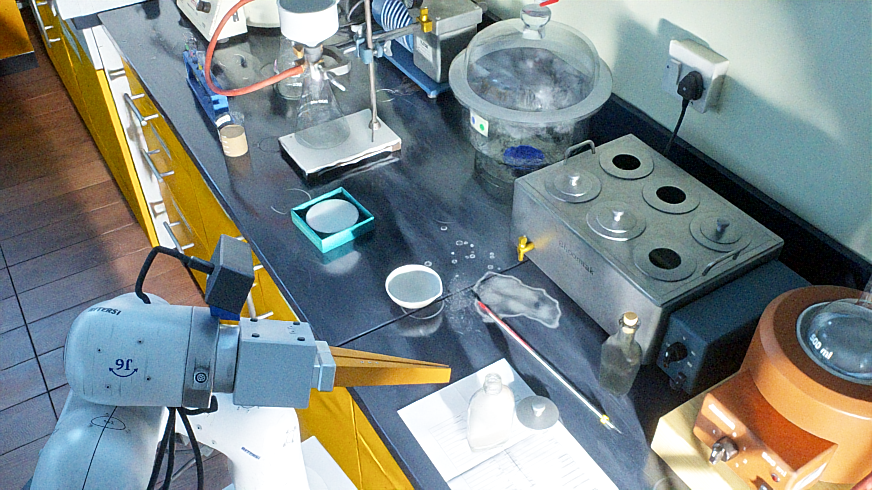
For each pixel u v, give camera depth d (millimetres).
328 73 1392
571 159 1282
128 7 1998
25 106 3325
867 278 1149
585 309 1196
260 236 1350
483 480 1003
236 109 1646
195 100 1672
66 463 563
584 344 1172
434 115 1630
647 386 1114
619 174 1247
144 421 651
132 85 2063
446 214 1394
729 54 1244
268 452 795
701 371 1053
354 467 1417
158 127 1942
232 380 600
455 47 1639
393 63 1759
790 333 900
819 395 845
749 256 1111
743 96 1250
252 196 1431
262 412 788
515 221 1282
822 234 1204
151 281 2551
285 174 1480
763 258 1124
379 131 1544
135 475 586
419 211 1400
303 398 612
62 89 3427
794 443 864
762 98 1221
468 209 1405
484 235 1353
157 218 2424
